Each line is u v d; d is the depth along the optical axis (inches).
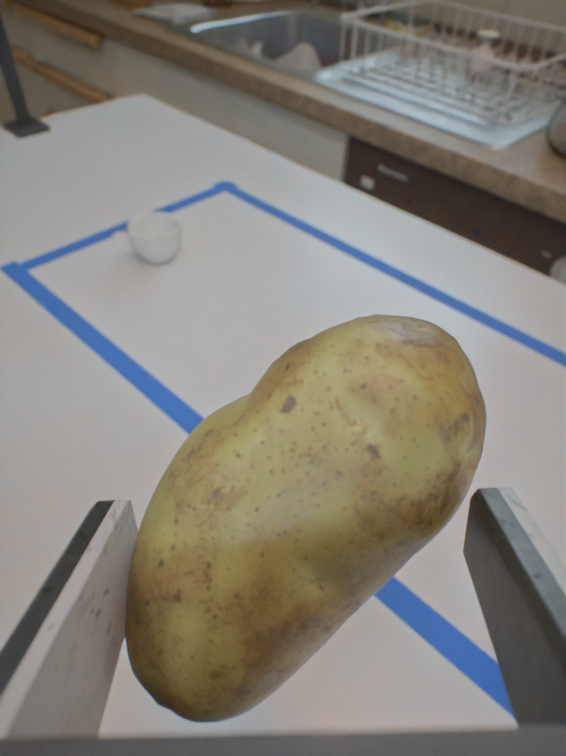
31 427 19.47
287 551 4.10
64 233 28.76
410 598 15.71
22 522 16.82
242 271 27.06
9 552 16.11
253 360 22.51
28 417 19.79
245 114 45.10
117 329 23.48
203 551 4.05
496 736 2.21
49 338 22.86
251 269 27.22
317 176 35.09
